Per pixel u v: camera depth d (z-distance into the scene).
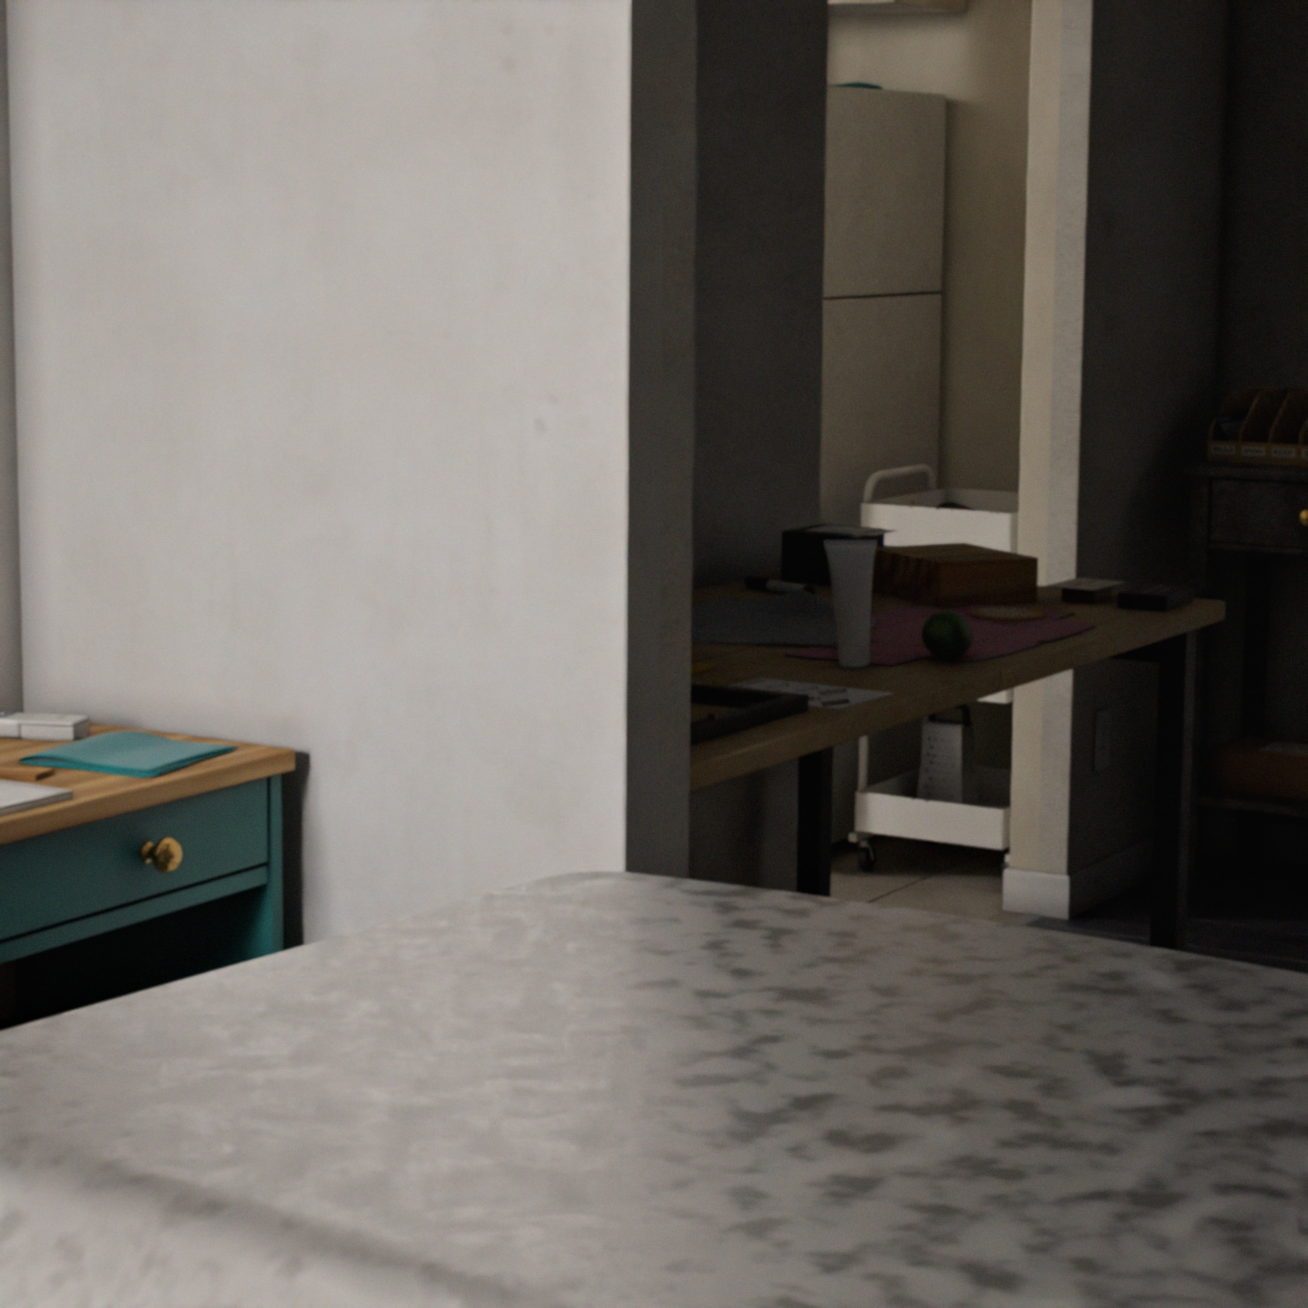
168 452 3.011
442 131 2.788
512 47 2.736
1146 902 5.747
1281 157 5.914
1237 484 5.641
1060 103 5.418
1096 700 5.652
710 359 4.317
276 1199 1.113
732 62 4.297
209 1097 1.238
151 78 2.962
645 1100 1.238
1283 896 5.805
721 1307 1.009
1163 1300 1.019
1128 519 5.710
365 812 2.937
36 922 2.661
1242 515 5.644
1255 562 5.974
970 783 6.060
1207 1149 1.181
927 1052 1.311
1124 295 5.599
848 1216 1.100
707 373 4.313
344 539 2.908
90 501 3.074
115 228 3.010
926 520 5.775
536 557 2.792
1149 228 5.675
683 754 2.860
